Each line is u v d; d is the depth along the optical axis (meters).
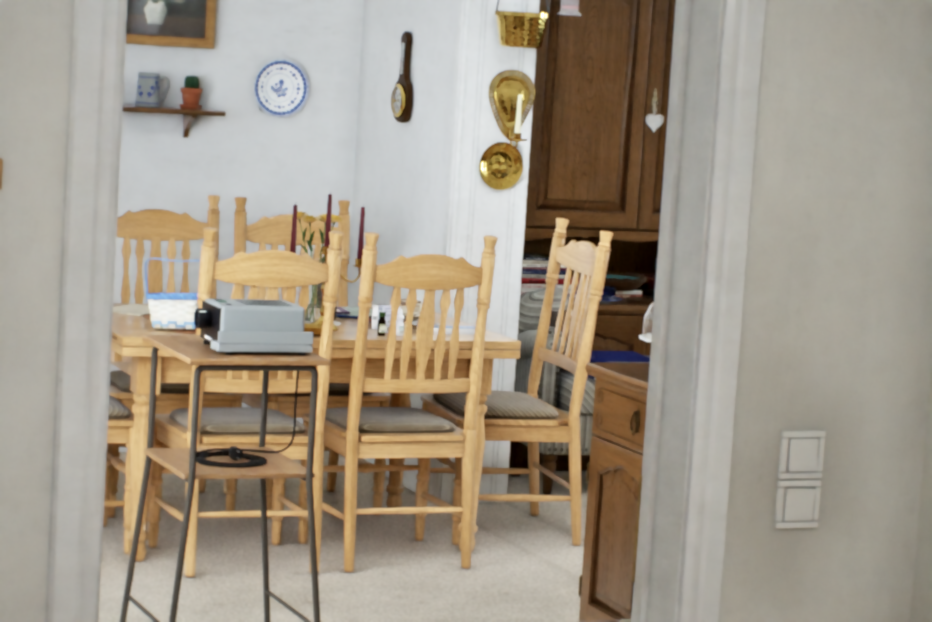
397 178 9.664
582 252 8.768
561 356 8.804
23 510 3.437
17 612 3.453
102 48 3.381
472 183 9.088
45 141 3.381
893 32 3.897
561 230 8.965
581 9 9.996
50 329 3.418
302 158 10.026
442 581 7.900
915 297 3.980
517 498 8.511
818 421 3.938
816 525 3.952
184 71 9.780
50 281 3.409
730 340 3.835
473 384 8.043
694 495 3.850
